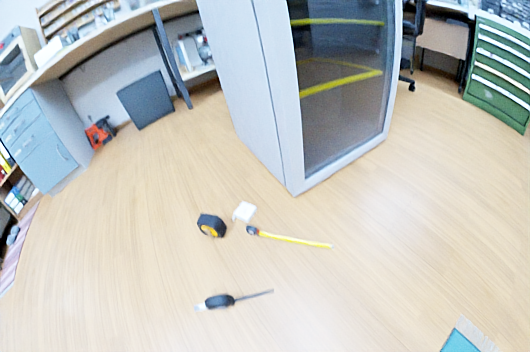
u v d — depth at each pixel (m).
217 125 1.012
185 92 1.238
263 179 0.633
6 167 0.630
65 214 0.727
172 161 0.836
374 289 0.320
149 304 0.368
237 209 0.541
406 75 1.259
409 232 0.387
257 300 0.360
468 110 0.736
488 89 0.608
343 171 0.589
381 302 0.294
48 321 0.257
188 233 0.524
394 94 0.510
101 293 0.386
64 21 0.607
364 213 0.463
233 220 0.533
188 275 0.425
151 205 0.643
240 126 0.706
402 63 1.356
